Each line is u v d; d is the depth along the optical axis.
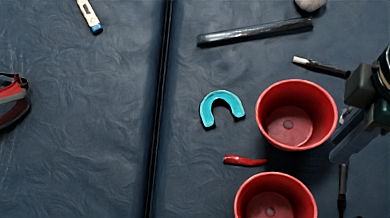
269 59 0.994
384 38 0.978
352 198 0.925
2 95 0.975
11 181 1.002
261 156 0.958
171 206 0.958
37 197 0.990
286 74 0.985
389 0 0.992
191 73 1.009
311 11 0.988
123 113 1.005
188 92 1.001
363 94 0.593
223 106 0.986
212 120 0.971
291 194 0.903
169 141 0.985
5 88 0.987
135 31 1.039
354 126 0.680
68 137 1.007
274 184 0.900
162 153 0.984
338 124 0.954
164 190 0.967
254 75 0.991
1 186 1.002
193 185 0.961
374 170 0.931
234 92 0.989
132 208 0.967
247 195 0.909
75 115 1.015
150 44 1.030
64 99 1.024
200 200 0.954
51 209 0.982
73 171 0.992
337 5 1.001
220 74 1.000
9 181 1.003
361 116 0.662
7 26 1.071
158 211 0.961
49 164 1.001
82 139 1.003
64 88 1.029
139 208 0.969
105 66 1.030
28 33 1.062
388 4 0.990
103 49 1.037
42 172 0.999
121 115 1.005
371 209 0.918
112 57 1.032
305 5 0.978
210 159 0.968
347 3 1.000
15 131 1.022
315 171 0.942
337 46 0.985
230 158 0.953
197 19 1.027
